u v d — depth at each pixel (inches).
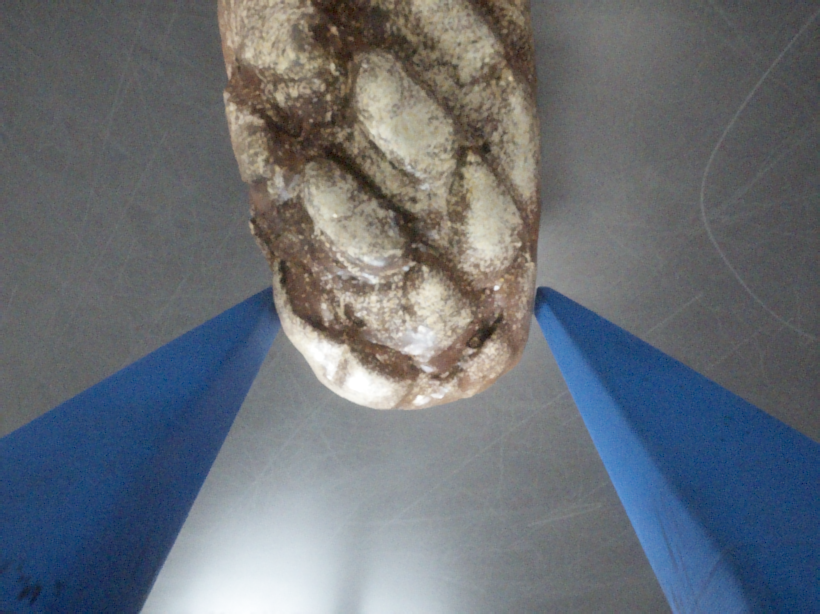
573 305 5.48
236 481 12.34
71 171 9.20
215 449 4.02
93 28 7.99
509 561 12.09
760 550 2.38
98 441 3.17
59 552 2.39
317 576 13.56
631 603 12.08
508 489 11.04
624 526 11.00
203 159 8.70
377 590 13.42
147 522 2.98
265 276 9.56
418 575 12.87
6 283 10.65
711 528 2.59
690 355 8.92
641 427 3.39
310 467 11.71
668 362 4.18
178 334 10.54
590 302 8.76
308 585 13.81
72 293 10.49
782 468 2.91
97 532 2.56
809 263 7.89
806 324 8.33
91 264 10.08
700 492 2.77
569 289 8.71
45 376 11.73
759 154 7.31
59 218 9.70
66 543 2.44
